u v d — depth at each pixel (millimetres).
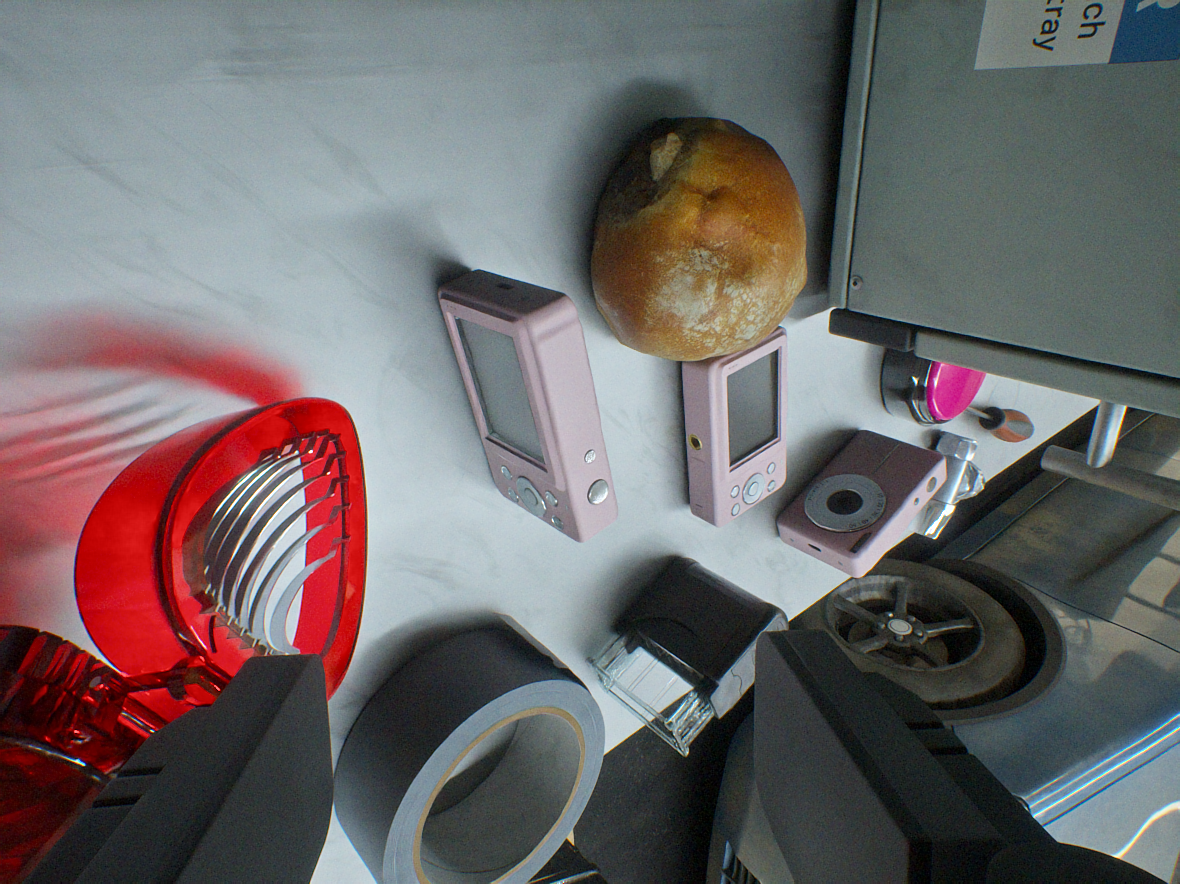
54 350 220
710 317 308
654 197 299
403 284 279
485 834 365
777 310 326
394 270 275
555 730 368
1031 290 348
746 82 356
